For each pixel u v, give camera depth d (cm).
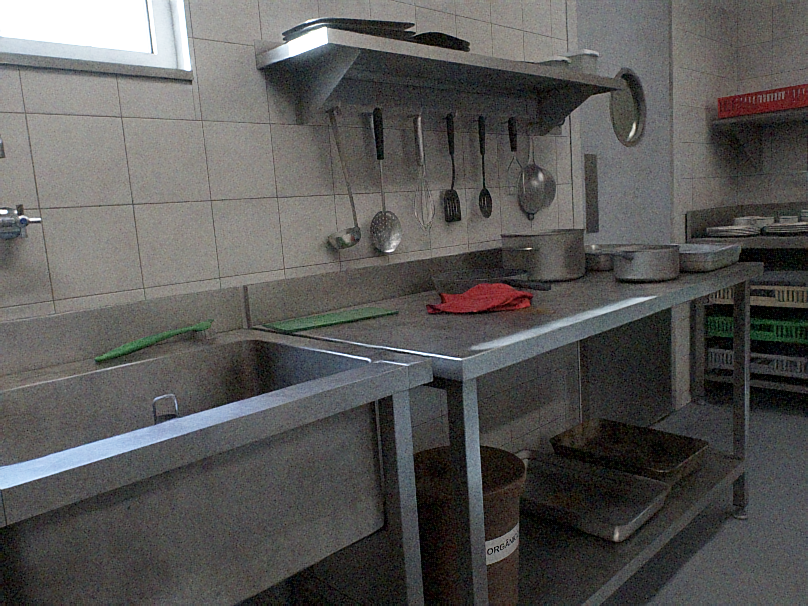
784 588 182.4
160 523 85.4
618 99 422.0
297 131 164.8
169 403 129.2
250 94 155.0
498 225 224.2
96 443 78.4
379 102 183.4
